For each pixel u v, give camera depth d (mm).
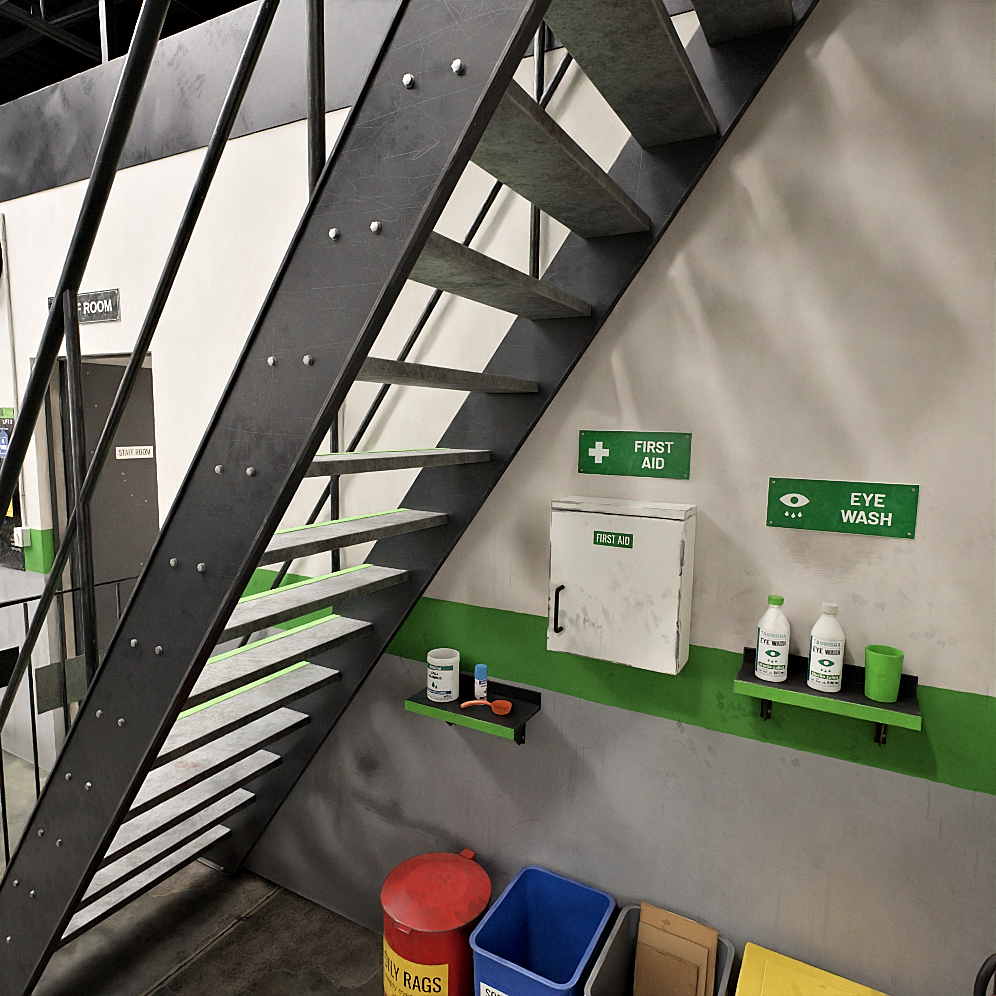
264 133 2192
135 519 3475
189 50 2317
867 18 1361
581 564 1647
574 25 1081
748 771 1628
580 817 1868
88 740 1506
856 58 1376
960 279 1328
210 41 2264
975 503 1352
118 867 2061
